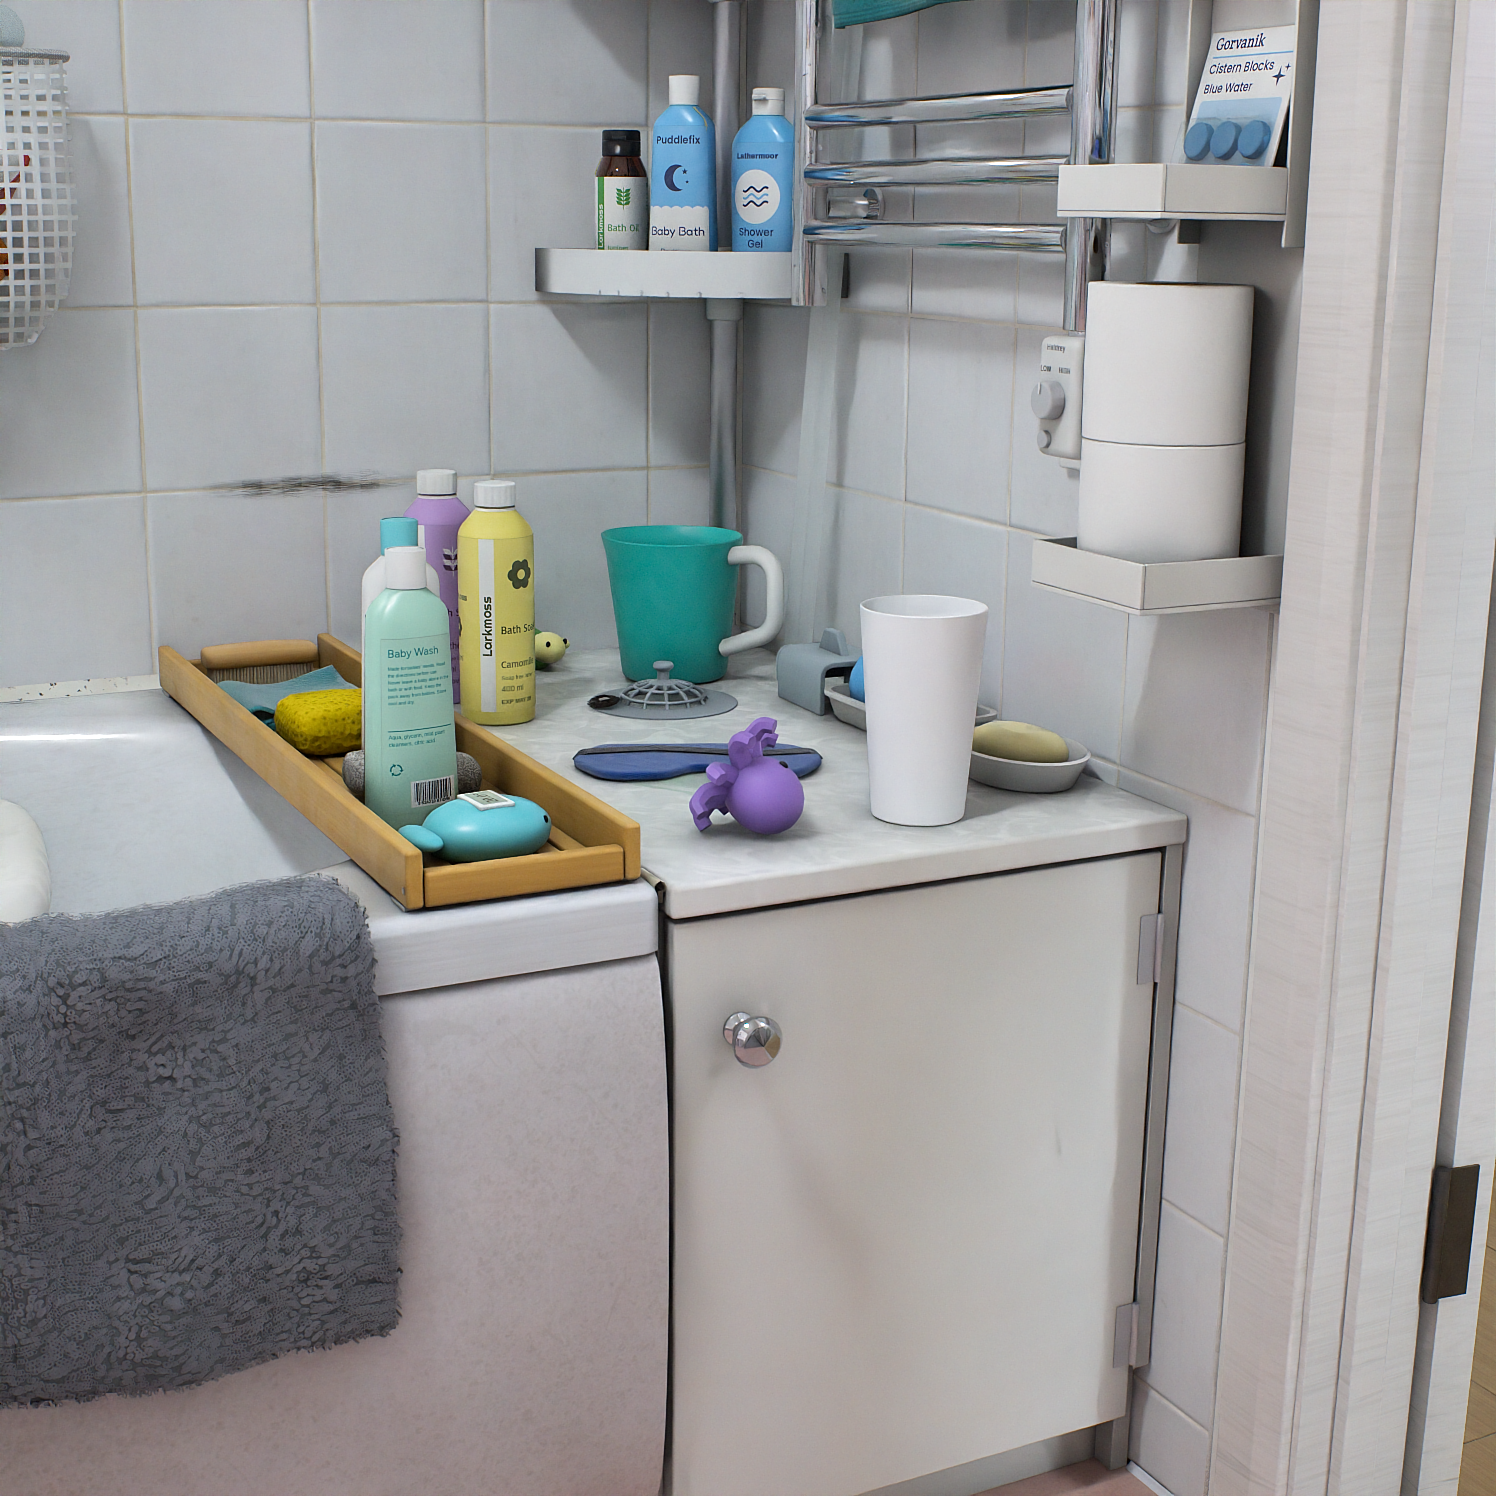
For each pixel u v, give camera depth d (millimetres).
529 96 1886
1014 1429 1550
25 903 1358
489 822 1317
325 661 1869
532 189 1906
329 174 1821
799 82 1725
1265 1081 1426
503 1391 1327
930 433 1747
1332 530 1318
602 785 1547
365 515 1903
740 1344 1421
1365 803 1350
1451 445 1301
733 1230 1398
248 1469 1260
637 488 2016
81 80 1714
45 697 1800
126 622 1827
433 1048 1263
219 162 1777
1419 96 1246
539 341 1940
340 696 1586
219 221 1788
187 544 1836
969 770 1568
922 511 1771
